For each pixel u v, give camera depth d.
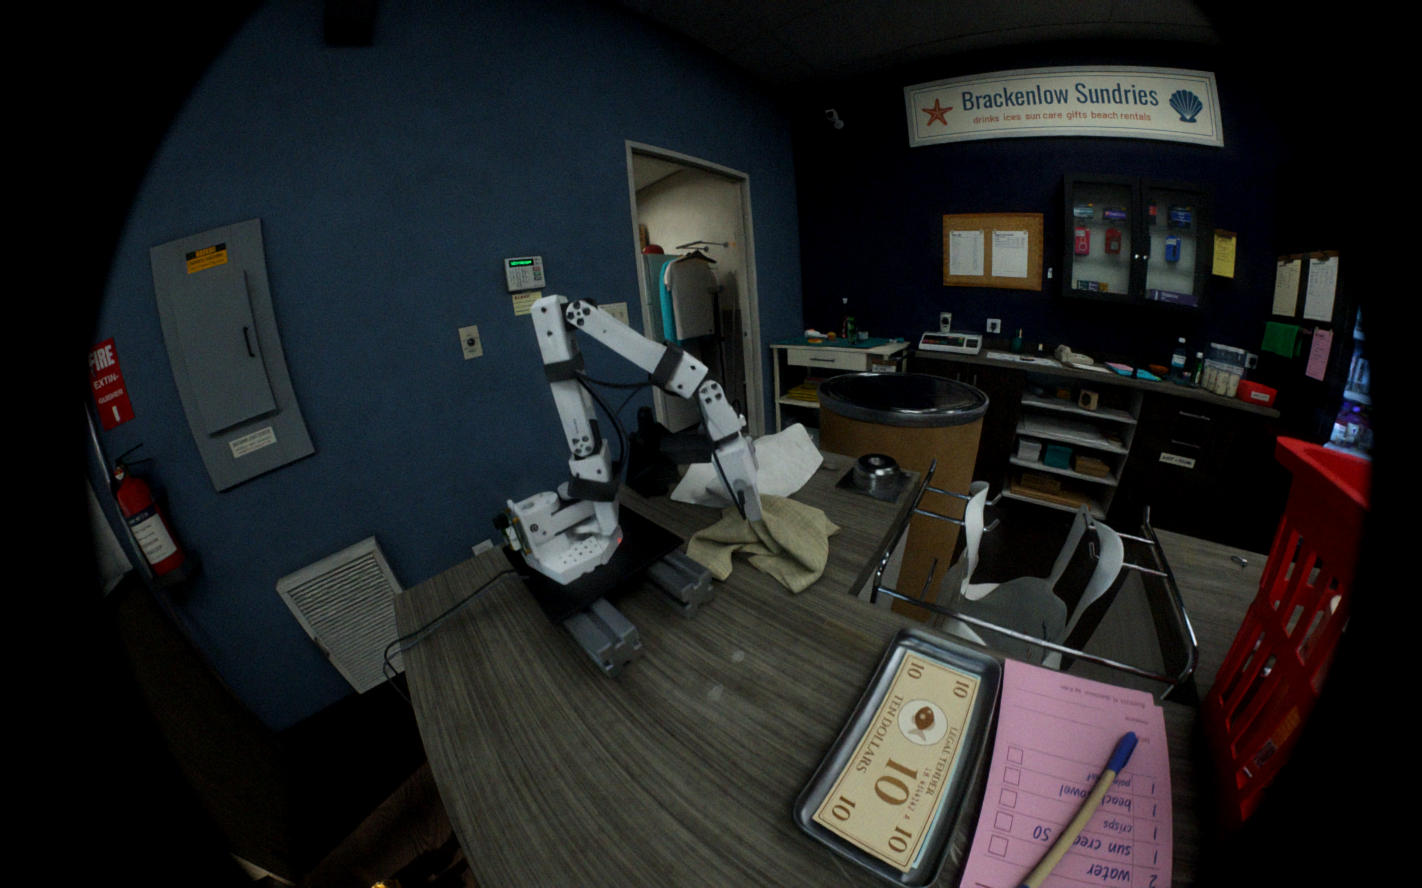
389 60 0.563
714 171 1.820
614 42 1.112
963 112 1.470
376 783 0.617
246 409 0.542
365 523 0.897
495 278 1.113
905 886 0.102
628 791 0.180
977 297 1.900
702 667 0.278
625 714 0.237
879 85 1.699
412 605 0.334
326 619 0.751
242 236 0.438
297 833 0.347
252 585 0.581
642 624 0.326
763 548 0.413
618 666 0.270
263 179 0.436
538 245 1.202
